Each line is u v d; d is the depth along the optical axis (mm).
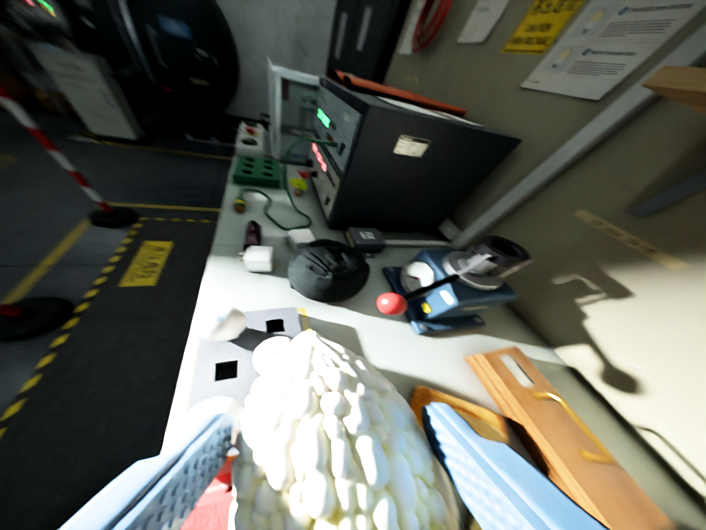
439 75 745
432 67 775
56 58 1696
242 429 78
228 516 199
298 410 72
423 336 428
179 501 54
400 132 409
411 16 872
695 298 311
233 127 3426
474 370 392
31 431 702
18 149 1817
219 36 2043
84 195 1573
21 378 792
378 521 55
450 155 474
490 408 353
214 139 2759
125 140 2298
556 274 461
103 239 1323
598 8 388
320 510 55
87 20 1692
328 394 77
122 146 2226
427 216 656
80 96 1913
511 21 525
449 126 415
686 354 319
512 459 55
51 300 976
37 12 1577
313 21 2783
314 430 67
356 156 438
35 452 673
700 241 305
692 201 310
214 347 302
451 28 691
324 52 3061
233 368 310
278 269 478
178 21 1793
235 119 3601
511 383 347
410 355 392
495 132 465
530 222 503
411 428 82
